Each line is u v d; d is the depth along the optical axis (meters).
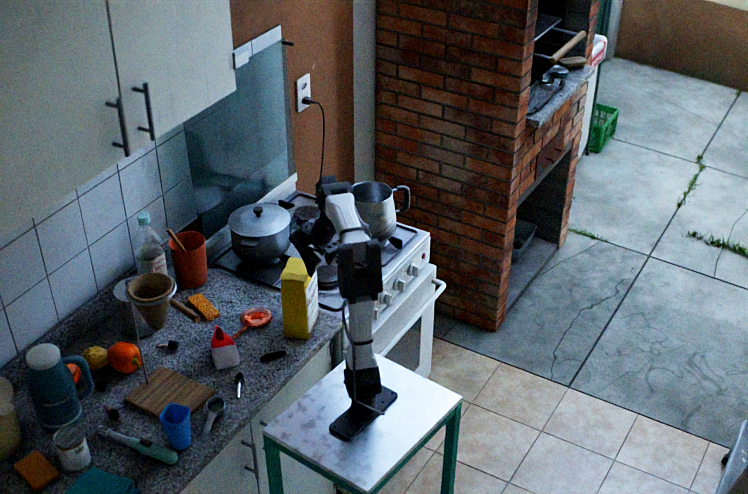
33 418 2.250
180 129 2.577
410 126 3.526
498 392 3.643
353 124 3.463
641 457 3.386
